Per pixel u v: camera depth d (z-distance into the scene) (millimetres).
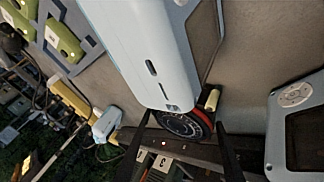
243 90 139
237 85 139
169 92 64
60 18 192
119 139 397
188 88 63
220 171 180
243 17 100
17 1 198
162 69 57
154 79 64
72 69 320
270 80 119
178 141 244
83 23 184
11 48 376
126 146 432
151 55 55
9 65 1092
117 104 350
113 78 268
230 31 110
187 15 58
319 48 90
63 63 325
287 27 91
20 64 3436
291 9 85
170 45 51
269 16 93
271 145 90
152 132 314
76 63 264
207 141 206
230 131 191
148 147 288
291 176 73
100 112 459
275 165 81
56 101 486
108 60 235
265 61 111
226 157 136
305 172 68
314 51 92
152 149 280
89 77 329
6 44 358
